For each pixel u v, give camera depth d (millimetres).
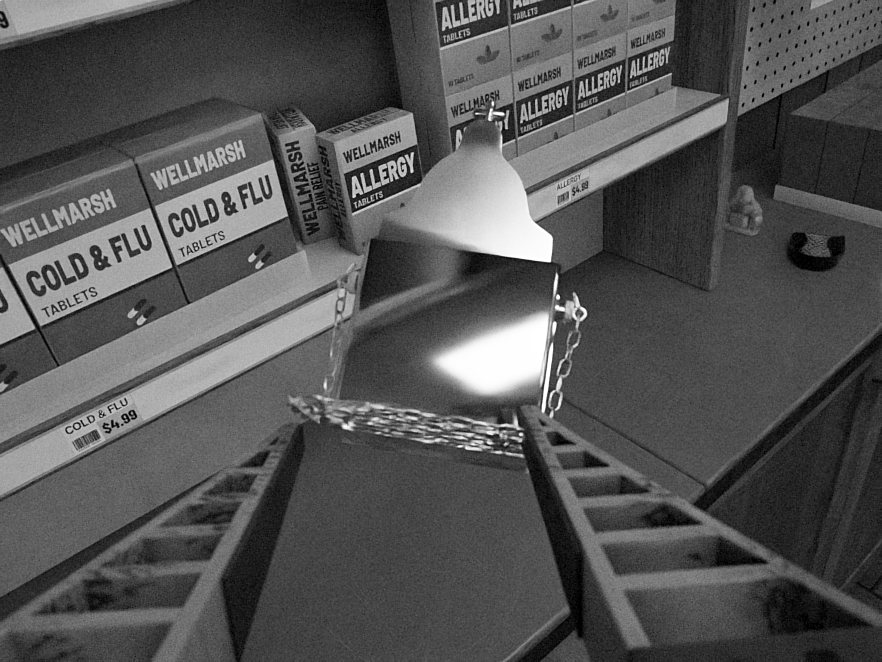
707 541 124
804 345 738
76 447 415
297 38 569
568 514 135
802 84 1126
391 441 234
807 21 1024
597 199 893
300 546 604
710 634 113
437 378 225
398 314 231
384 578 568
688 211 805
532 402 221
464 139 247
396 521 613
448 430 182
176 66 519
